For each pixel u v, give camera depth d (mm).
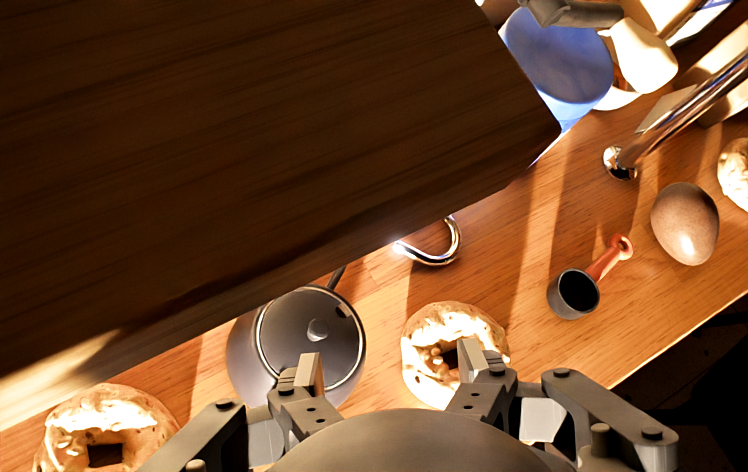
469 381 258
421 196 119
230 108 113
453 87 129
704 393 1304
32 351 92
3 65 105
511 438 162
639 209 786
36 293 95
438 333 628
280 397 246
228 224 106
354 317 568
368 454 143
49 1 111
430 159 121
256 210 109
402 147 121
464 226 710
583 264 737
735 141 836
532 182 755
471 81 130
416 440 147
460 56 132
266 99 116
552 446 241
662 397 1815
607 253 731
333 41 124
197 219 105
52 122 104
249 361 539
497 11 791
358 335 561
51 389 101
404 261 676
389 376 631
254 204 109
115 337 97
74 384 105
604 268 717
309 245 110
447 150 123
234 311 118
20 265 96
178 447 217
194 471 204
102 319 96
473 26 135
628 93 763
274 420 244
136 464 522
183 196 106
